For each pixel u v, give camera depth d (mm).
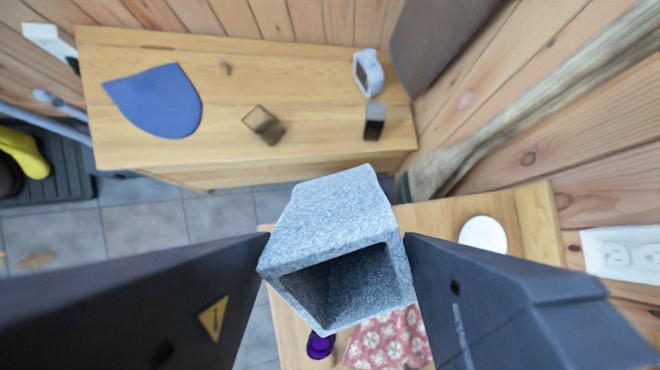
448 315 76
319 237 95
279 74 720
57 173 872
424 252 99
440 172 570
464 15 402
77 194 886
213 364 62
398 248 99
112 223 916
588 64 222
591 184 315
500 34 422
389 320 339
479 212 404
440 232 378
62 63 688
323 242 92
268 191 1096
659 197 251
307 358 305
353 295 137
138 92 599
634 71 253
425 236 112
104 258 902
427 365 356
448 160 516
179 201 987
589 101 300
